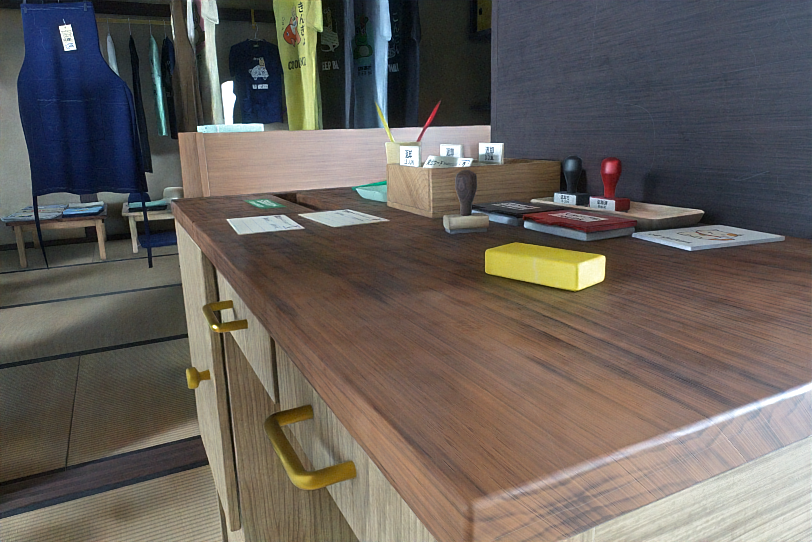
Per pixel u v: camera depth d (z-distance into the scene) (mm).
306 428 423
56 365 2244
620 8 734
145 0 4684
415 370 273
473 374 267
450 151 797
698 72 649
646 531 258
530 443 208
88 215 4015
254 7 5059
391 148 1085
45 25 2107
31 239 4662
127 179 2239
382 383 260
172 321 2735
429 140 1683
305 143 1499
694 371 264
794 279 410
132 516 1343
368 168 1603
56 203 4689
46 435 1719
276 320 377
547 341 305
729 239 530
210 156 1388
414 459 205
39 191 2235
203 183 1383
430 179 716
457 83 3900
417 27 2535
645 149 727
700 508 274
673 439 213
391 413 232
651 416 225
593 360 279
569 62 825
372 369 275
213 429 865
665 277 424
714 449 225
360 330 329
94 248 4597
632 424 219
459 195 617
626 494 207
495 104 994
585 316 343
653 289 395
